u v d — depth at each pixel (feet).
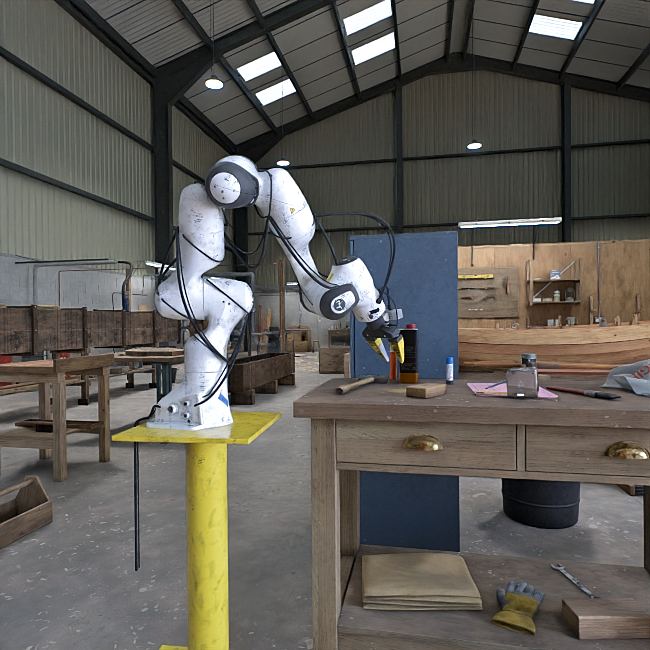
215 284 4.179
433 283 6.633
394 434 4.356
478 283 27.537
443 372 6.618
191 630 4.181
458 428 4.247
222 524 4.223
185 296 4.070
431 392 4.526
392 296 6.743
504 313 27.280
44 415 12.886
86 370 12.610
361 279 4.201
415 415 4.176
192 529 4.159
